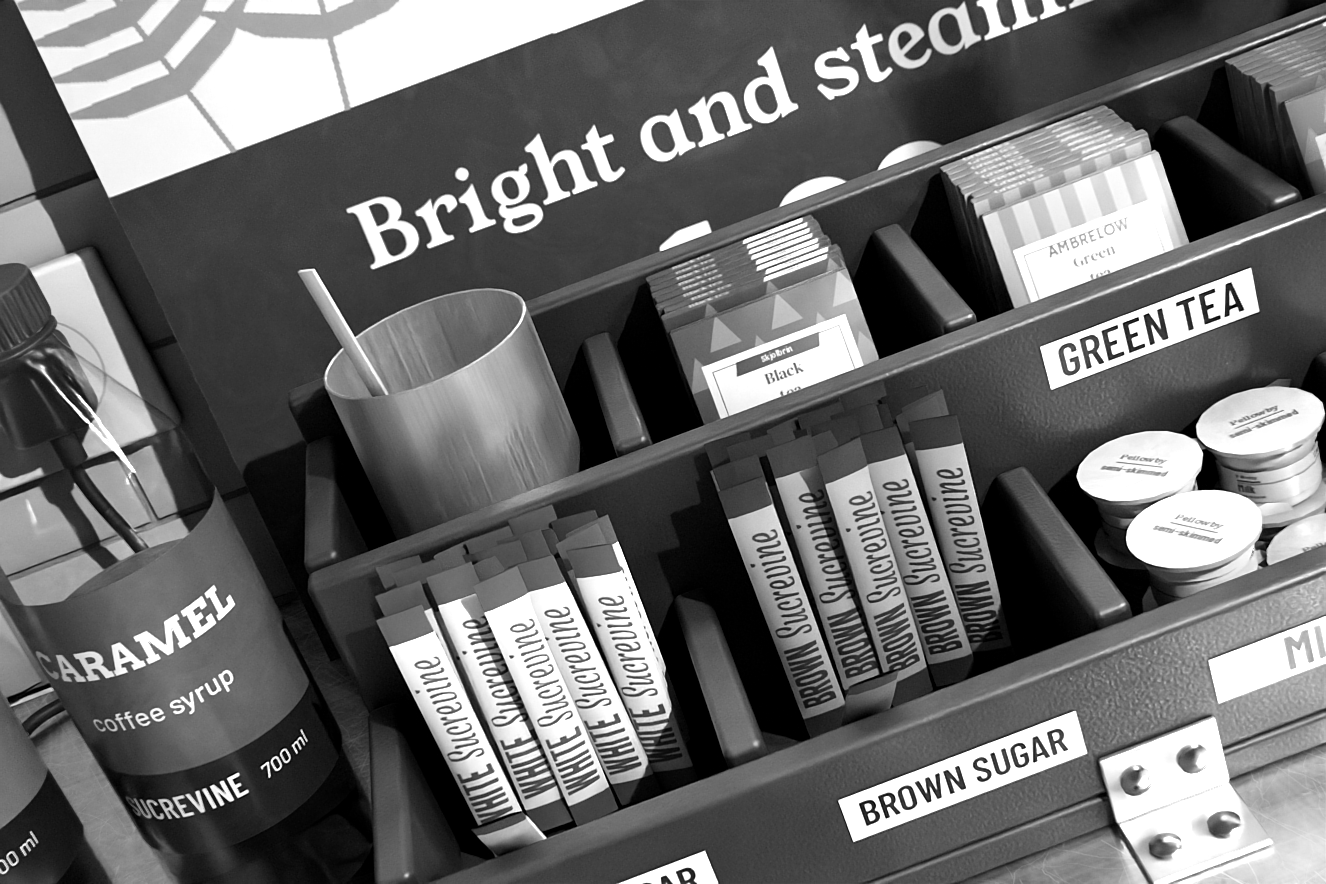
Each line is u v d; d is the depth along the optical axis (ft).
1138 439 2.021
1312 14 2.259
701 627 1.968
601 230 2.423
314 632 2.666
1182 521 1.872
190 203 2.336
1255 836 1.762
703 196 2.426
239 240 2.361
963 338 1.980
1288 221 1.980
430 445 2.011
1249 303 2.009
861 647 1.982
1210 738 1.806
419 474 2.033
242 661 1.988
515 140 2.366
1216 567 1.816
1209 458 2.086
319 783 2.081
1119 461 1.996
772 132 2.410
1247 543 1.808
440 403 1.989
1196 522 1.863
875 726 1.760
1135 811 1.829
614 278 2.246
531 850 1.764
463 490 2.039
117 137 2.296
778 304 2.101
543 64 2.338
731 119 2.396
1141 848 1.795
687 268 2.212
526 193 2.392
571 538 1.881
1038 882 1.812
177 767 1.987
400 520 2.094
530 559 1.918
